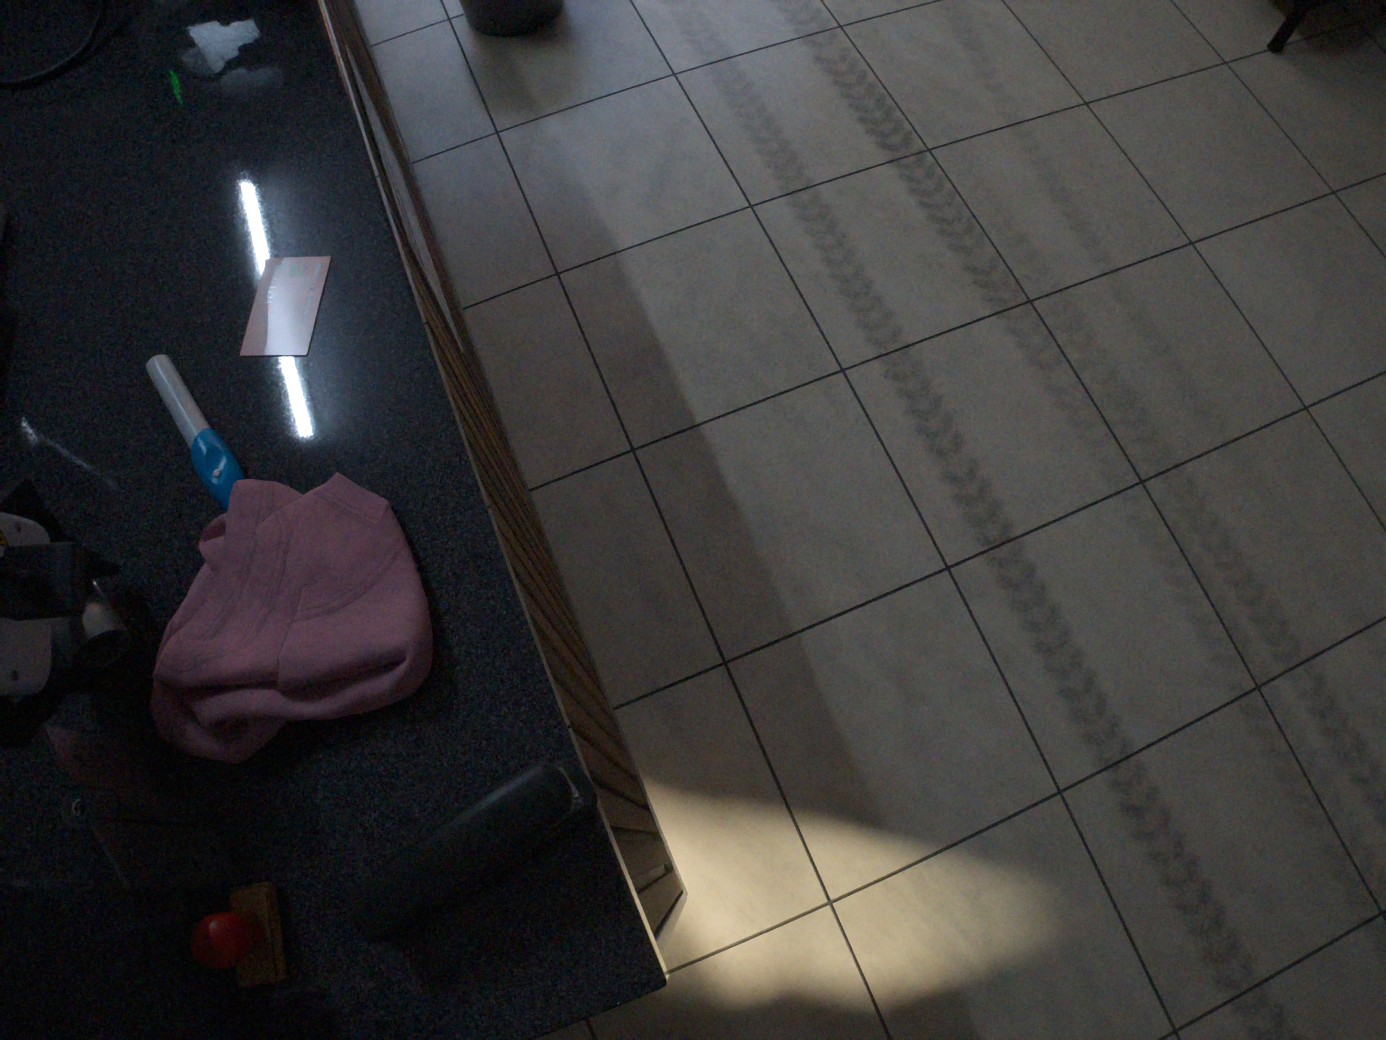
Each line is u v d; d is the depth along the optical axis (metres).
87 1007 0.475
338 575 0.536
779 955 1.316
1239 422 1.596
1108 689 1.439
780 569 1.518
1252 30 1.941
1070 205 1.763
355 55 1.131
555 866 0.502
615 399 1.628
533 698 0.535
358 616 0.527
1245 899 1.321
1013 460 1.576
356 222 0.654
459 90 1.893
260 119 0.694
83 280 0.645
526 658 0.543
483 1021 0.474
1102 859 1.350
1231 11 1.962
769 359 1.649
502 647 0.545
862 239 1.736
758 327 1.672
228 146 0.685
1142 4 1.968
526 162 1.816
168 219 0.662
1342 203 1.769
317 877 0.501
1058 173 1.791
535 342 1.670
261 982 0.467
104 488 0.586
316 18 0.733
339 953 0.486
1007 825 1.372
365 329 0.622
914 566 1.515
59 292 0.642
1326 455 1.572
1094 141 1.821
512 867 0.497
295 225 0.655
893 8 1.959
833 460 1.581
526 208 1.776
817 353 1.652
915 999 1.290
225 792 0.517
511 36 1.941
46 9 0.752
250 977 0.467
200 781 0.519
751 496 1.562
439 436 0.593
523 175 1.805
